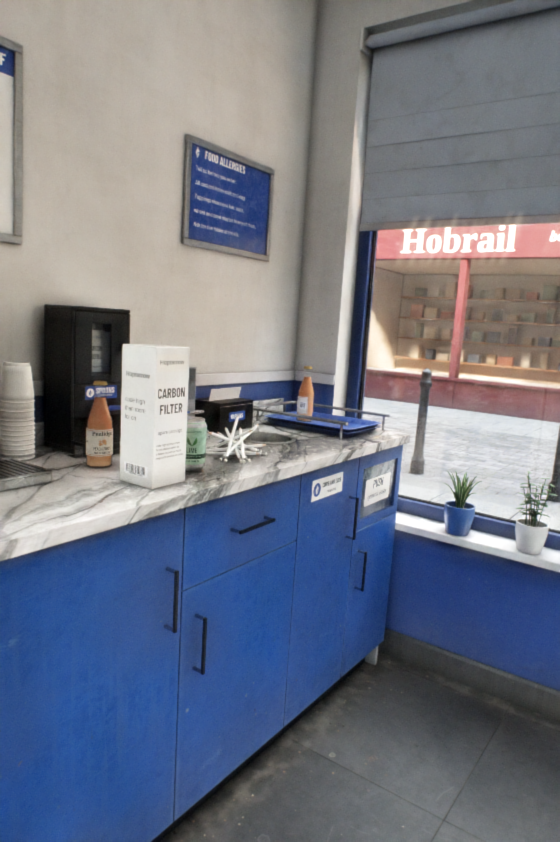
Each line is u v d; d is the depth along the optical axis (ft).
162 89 5.702
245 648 4.951
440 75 6.821
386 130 7.268
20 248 4.788
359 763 5.728
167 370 3.992
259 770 5.556
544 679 6.640
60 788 3.559
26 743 3.316
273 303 7.619
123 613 3.778
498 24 6.406
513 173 6.483
